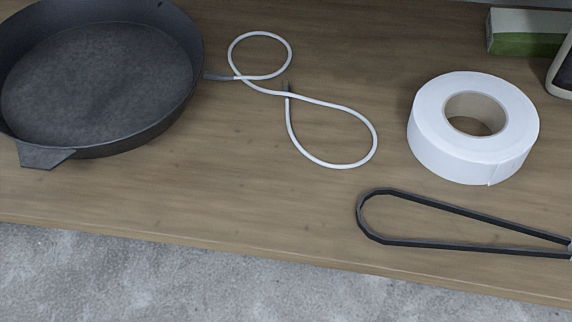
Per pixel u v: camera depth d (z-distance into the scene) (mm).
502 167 748
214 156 814
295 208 761
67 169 804
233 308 886
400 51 936
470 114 844
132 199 773
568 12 938
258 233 739
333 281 910
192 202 768
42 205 770
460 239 732
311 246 727
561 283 698
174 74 906
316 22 981
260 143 827
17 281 921
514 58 922
